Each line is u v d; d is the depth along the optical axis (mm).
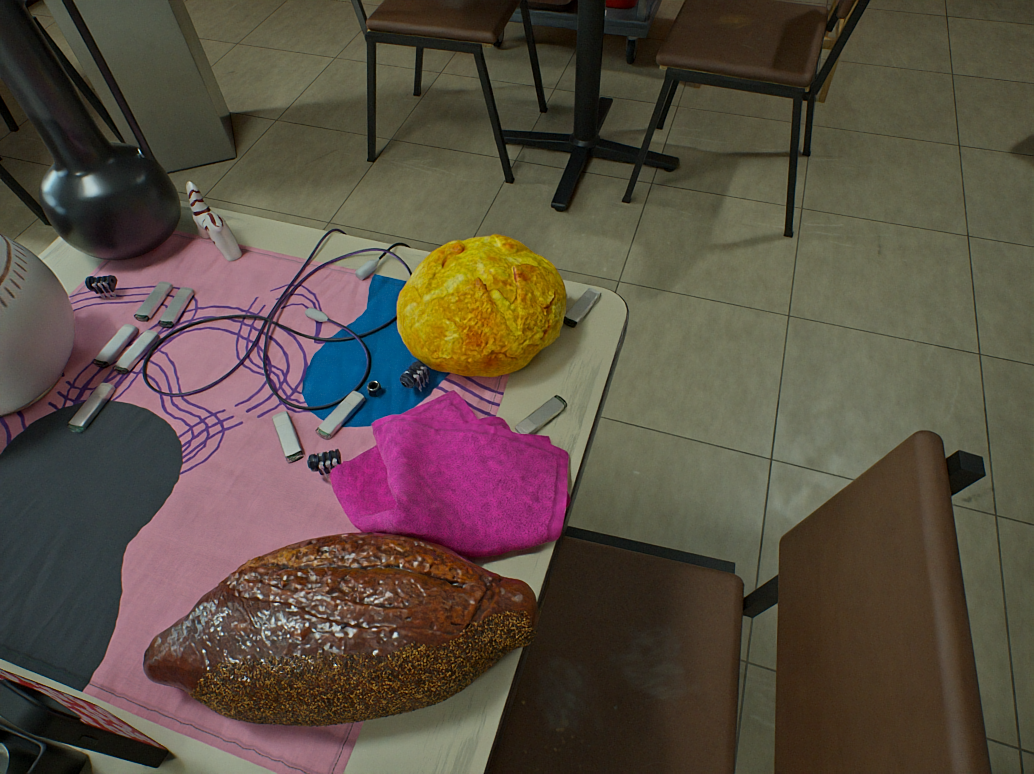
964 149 2140
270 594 497
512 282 679
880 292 1782
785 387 1608
